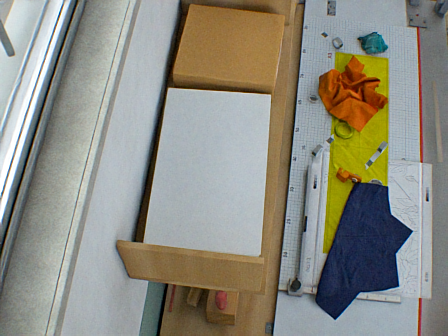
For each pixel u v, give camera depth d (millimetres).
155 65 1340
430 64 2113
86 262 975
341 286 1766
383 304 1754
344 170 1939
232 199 1303
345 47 2145
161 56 1394
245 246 1259
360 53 2133
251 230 1273
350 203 1877
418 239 1837
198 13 1495
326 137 1991
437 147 1971
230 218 1285
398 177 1927
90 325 1034
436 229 1850
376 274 1790
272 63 1428
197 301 1763
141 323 1506
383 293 1768
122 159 1142
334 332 1722
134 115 1198
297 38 2185
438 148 1969
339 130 2000
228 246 1259
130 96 1147
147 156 1370
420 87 2072
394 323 1729
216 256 1136
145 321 1557
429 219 1865
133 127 1202
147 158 1372
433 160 1952
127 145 1169
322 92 2038
